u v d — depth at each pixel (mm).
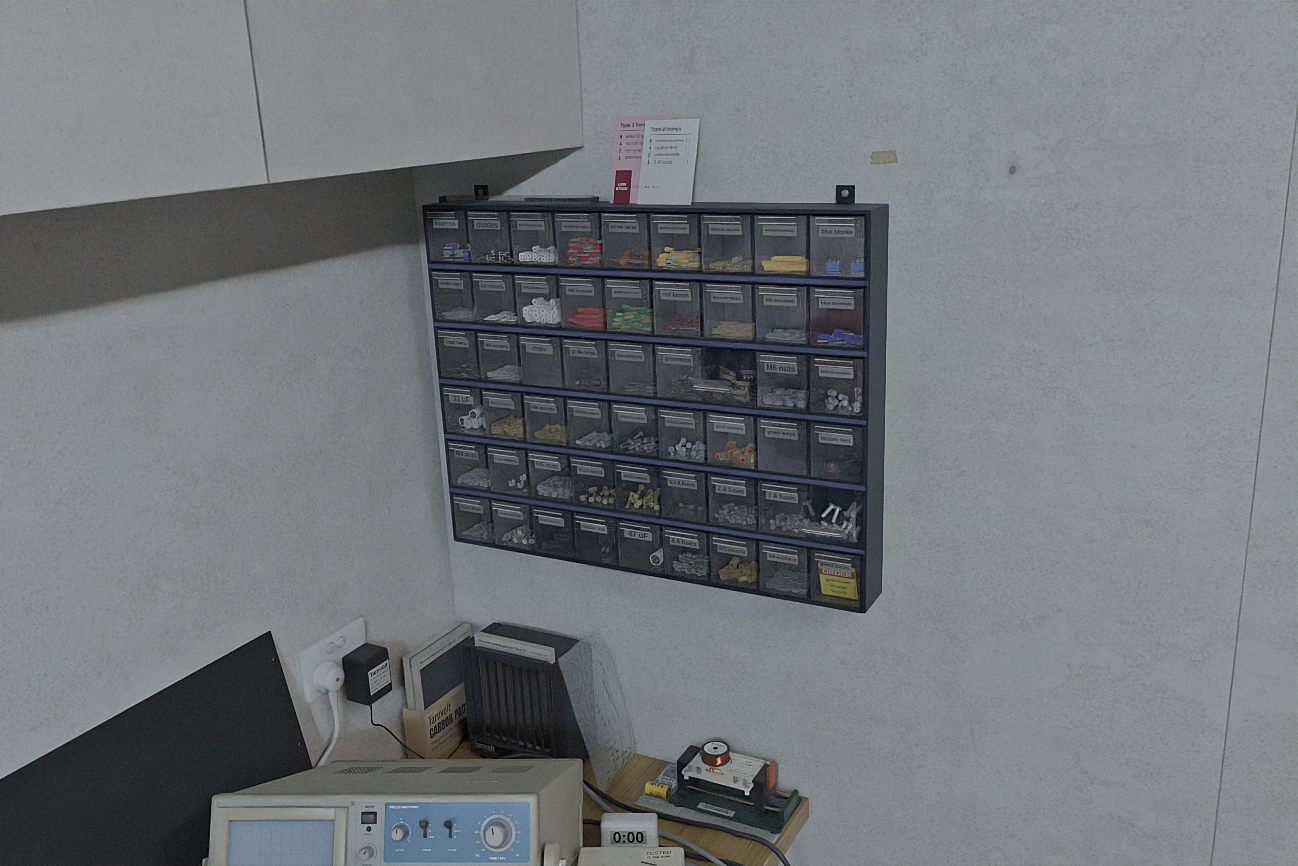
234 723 1365
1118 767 1327
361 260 1504
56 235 1125
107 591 1216
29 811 1148
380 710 1628
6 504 1108
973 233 1242
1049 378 1246
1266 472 1169
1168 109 1123
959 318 1274
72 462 1165
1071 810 1369
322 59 1036
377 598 1599
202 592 1328
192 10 910
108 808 1219
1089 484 1256
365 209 1501
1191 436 1194
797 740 1527
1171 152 1132
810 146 1301
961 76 1205
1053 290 1219
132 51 867
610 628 1625
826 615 1455
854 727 1480
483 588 1718
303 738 1449
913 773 1457
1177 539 1228
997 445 1292
